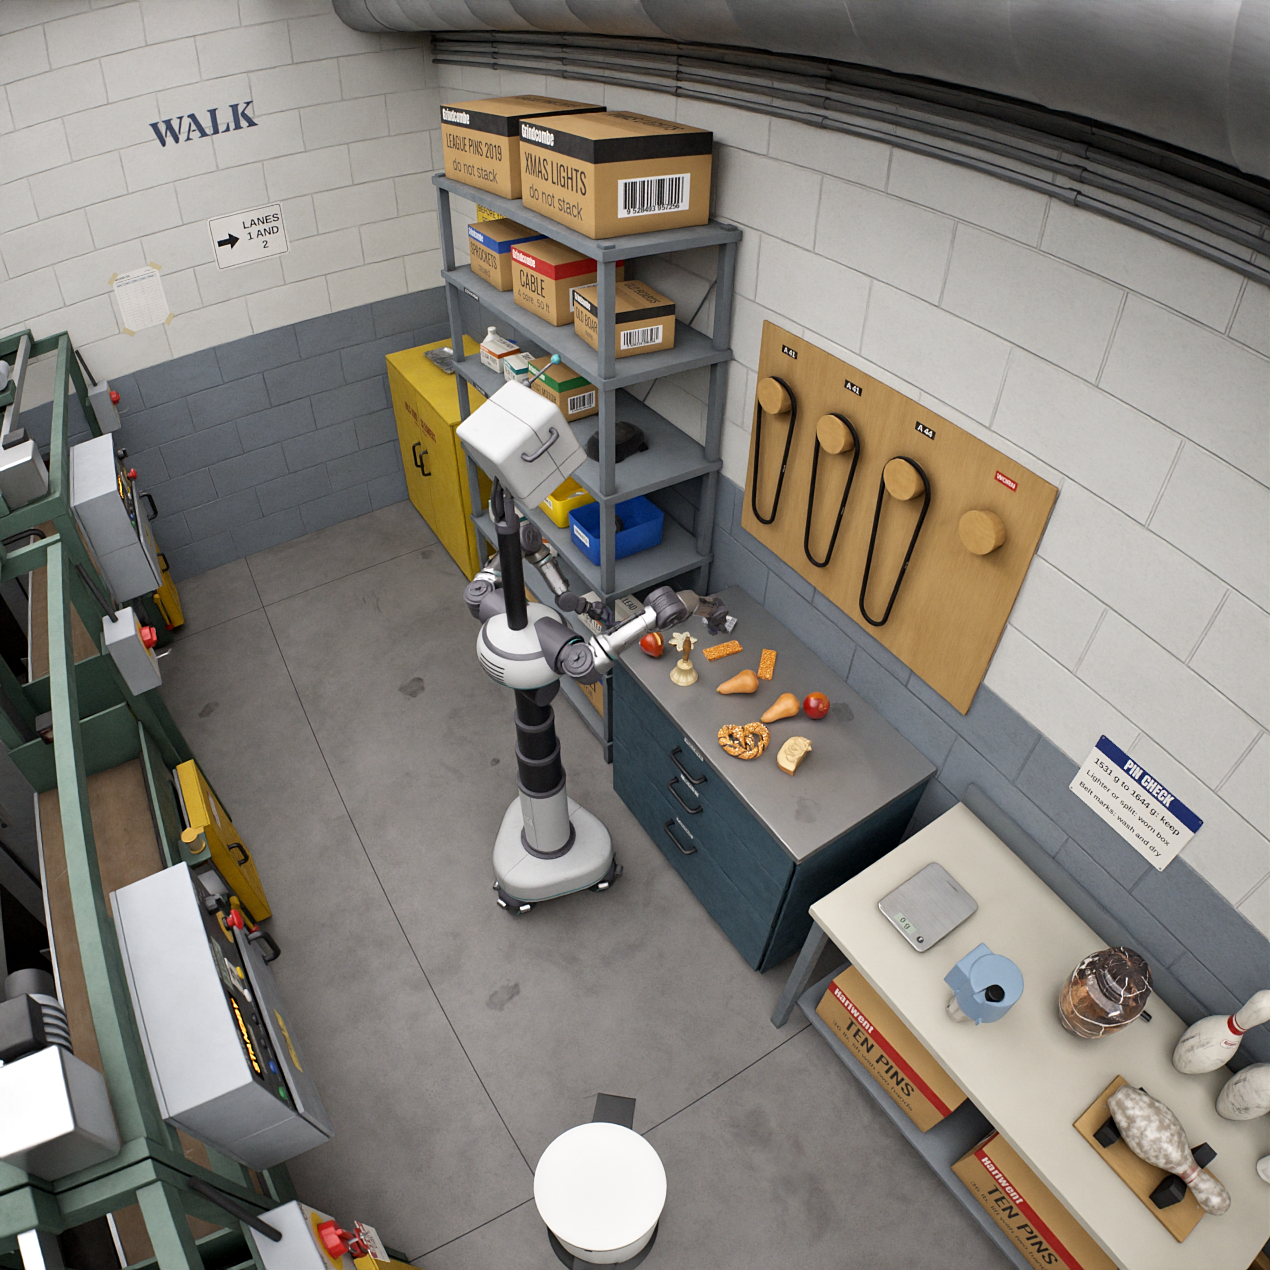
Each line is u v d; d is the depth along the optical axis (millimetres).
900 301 1693
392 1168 2096
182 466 3723
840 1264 1898
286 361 3720
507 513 1744
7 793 2064
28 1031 782
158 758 2254
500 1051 2392
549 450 1638
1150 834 1580
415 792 3134
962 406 1665
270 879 2815
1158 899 1612
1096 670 1596
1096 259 1249
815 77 1570
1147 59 682
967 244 1477
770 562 2539
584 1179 1616
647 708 2479
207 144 2885
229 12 2577
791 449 2214
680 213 1992
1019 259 1389
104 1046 924
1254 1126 1382
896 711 2257
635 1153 1665
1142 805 1580
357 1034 2407
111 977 1012
